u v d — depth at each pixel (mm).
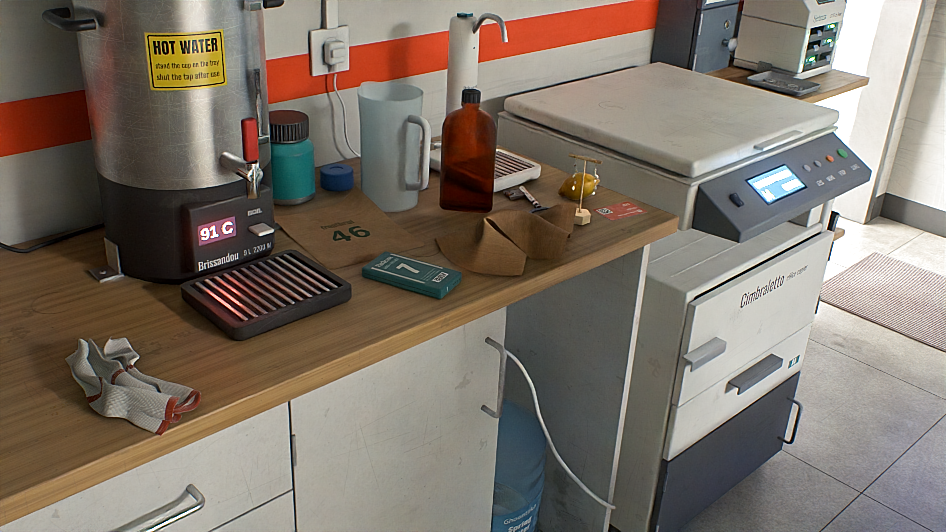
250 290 1286
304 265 1378
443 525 1542
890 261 3568
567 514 2086
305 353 1194
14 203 1415
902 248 3695
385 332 1250
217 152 1272
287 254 1395
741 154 1787
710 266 1884
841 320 3146
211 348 1195
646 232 1593
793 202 1801
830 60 2585
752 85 2452
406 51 1841
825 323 3122
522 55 2078
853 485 2374
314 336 1232
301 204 1620
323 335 1236
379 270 1373
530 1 2034
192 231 1285
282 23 1625
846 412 2662
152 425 1041
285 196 1598
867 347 2994
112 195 1302
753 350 2042
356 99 1799
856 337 3048
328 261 1425
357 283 1370
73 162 1456
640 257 1717
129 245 1324
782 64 2504
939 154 3731
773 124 1913
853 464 2451
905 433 2585
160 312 1269
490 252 1421
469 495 1563
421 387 1371
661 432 1930
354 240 1498
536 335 1993
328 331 1245
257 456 1191
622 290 1773
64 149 1438
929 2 3538
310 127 1747
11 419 1044
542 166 1843
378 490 1388
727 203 1713
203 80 1220
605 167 1840
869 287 3363
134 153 1250
